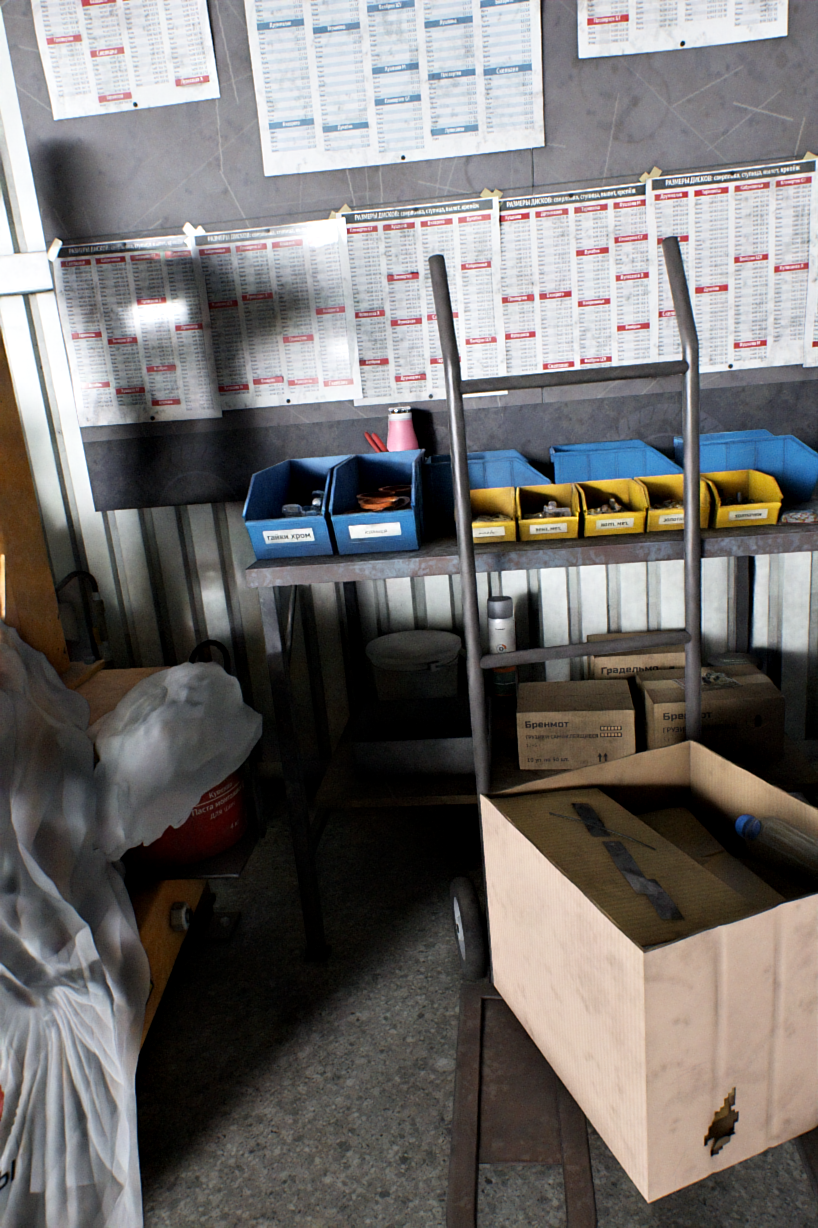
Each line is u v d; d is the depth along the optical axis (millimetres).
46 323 2174
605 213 1912
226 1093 1378
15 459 1540
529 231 1937
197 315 2050
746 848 1212
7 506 1507
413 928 1746
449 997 1544
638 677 1927
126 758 1152
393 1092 1350
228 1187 1215
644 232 1913
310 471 1779
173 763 1163
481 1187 1181
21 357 2204
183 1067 1439
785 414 1996
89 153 1982
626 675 2026
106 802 1181
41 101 1962
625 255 1928
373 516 1442
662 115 1854
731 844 1243
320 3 1849
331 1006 1549
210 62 1904
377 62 1871
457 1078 1109
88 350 2099
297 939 1745
